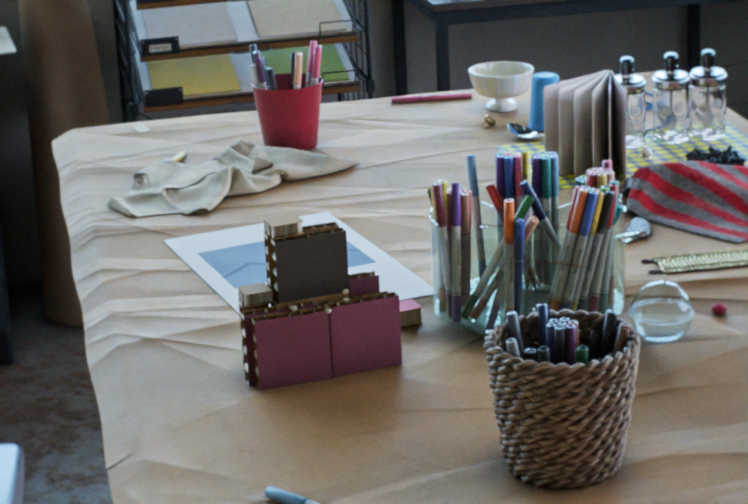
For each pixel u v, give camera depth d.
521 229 2.343
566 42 5.525
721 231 2.797
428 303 2.574
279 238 2.301
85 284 2.757
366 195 3.066
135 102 4.746
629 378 1.991
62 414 4.497
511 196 2.542
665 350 2.305
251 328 2.299
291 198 3.070
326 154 3.311
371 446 2.138
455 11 4.809
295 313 2.310
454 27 5.435
